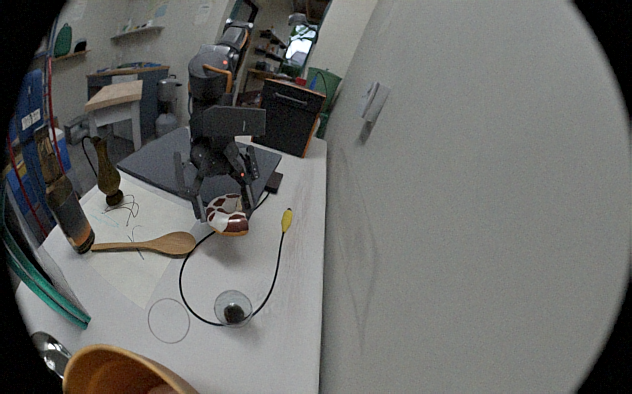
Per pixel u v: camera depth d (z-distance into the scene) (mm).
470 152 112
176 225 267
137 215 234
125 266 162
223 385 121
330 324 261
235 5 1112
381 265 196
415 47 233
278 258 301
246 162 296
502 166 80
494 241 76
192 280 213
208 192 338
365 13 1127
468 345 62
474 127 109
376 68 468
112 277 135
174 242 237
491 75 85
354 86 775
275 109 556
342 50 1388
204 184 351
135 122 752
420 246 146
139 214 238
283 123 584
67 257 82
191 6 924
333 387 164
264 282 263
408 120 225
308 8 2523
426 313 108
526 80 51
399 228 187
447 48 145
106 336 72
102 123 529
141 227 224
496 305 59
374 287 192
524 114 60
